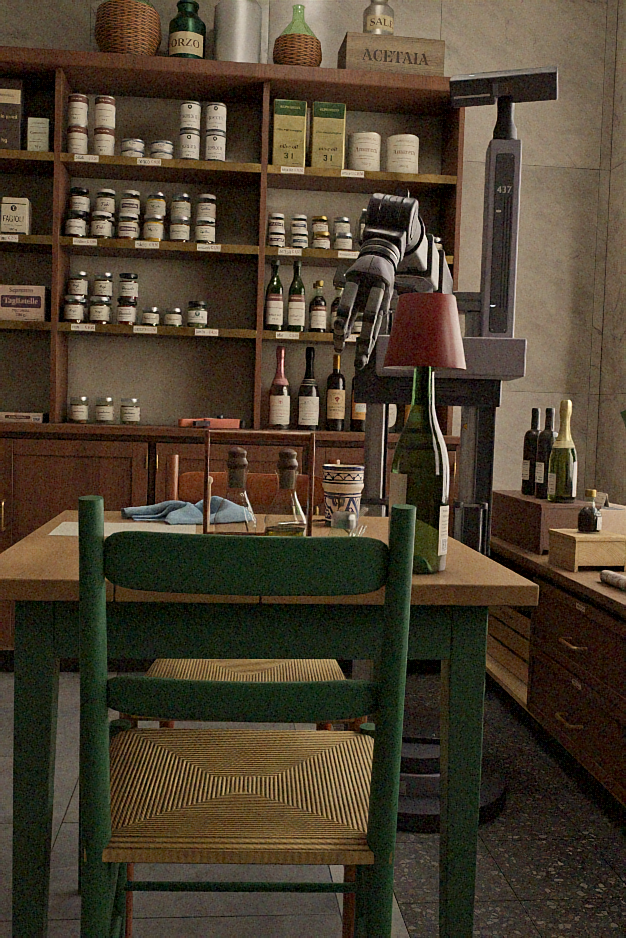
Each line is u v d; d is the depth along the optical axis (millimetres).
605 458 3662
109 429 3120
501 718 2879
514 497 2974
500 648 3190
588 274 3699
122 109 3460
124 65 3174
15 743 1139
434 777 2158
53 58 3149
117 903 1416
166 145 3263
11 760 2411
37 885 1153
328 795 1193
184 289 3526
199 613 1153
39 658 1135
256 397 3327
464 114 3334
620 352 3548
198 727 2713
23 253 3457
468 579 1167
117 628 1144
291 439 1217
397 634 1012
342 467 1637
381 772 1039
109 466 3143
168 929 1652
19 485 3116
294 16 3517
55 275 3229
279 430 3294
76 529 1510
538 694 2609
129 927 1558
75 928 1645
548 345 3700
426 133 3582
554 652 2484
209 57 3495
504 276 2221
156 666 1752
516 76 2128
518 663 3016
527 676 2935
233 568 982
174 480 1909
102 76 3256
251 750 1346
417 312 1168
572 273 3692
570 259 3687
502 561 3427
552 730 2482
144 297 3513
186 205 3362
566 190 3668
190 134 3265
